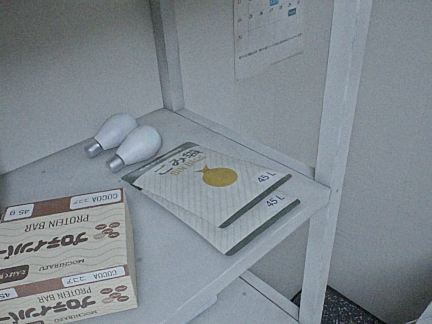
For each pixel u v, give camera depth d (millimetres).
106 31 749
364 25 512
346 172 1620
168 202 606
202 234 552
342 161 627
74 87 747
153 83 871
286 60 1176
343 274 1891
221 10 929
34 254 441
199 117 866
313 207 621
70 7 686
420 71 1241
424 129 1309
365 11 500
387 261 1660
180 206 568
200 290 484
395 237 1578
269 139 1277
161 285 492
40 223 483
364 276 1795
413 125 1331
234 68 1035
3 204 636
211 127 827
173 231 570
